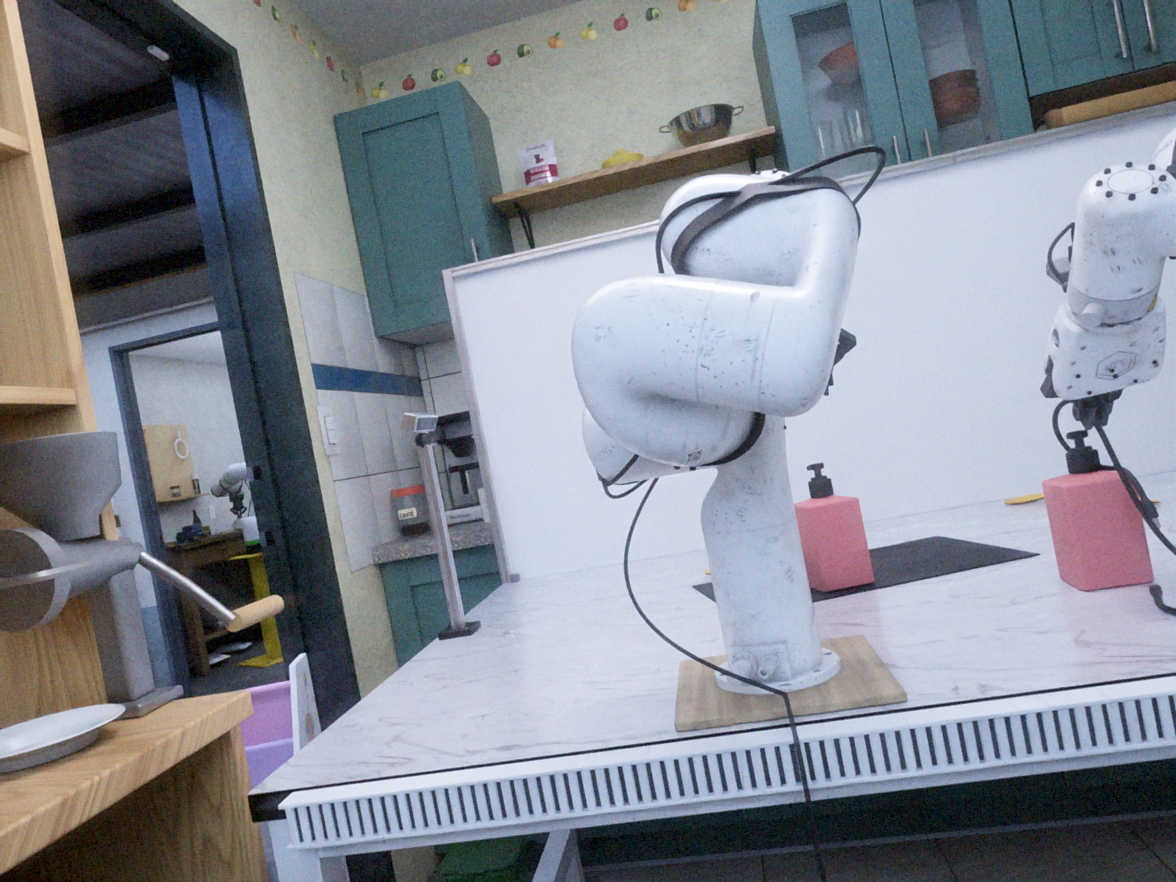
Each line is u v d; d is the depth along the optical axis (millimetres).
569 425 1918
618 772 758
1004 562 1213
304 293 2034
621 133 2574
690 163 2428
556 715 909
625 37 2562
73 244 3989
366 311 2387
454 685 1117
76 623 945
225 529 7242
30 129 939
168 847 933
